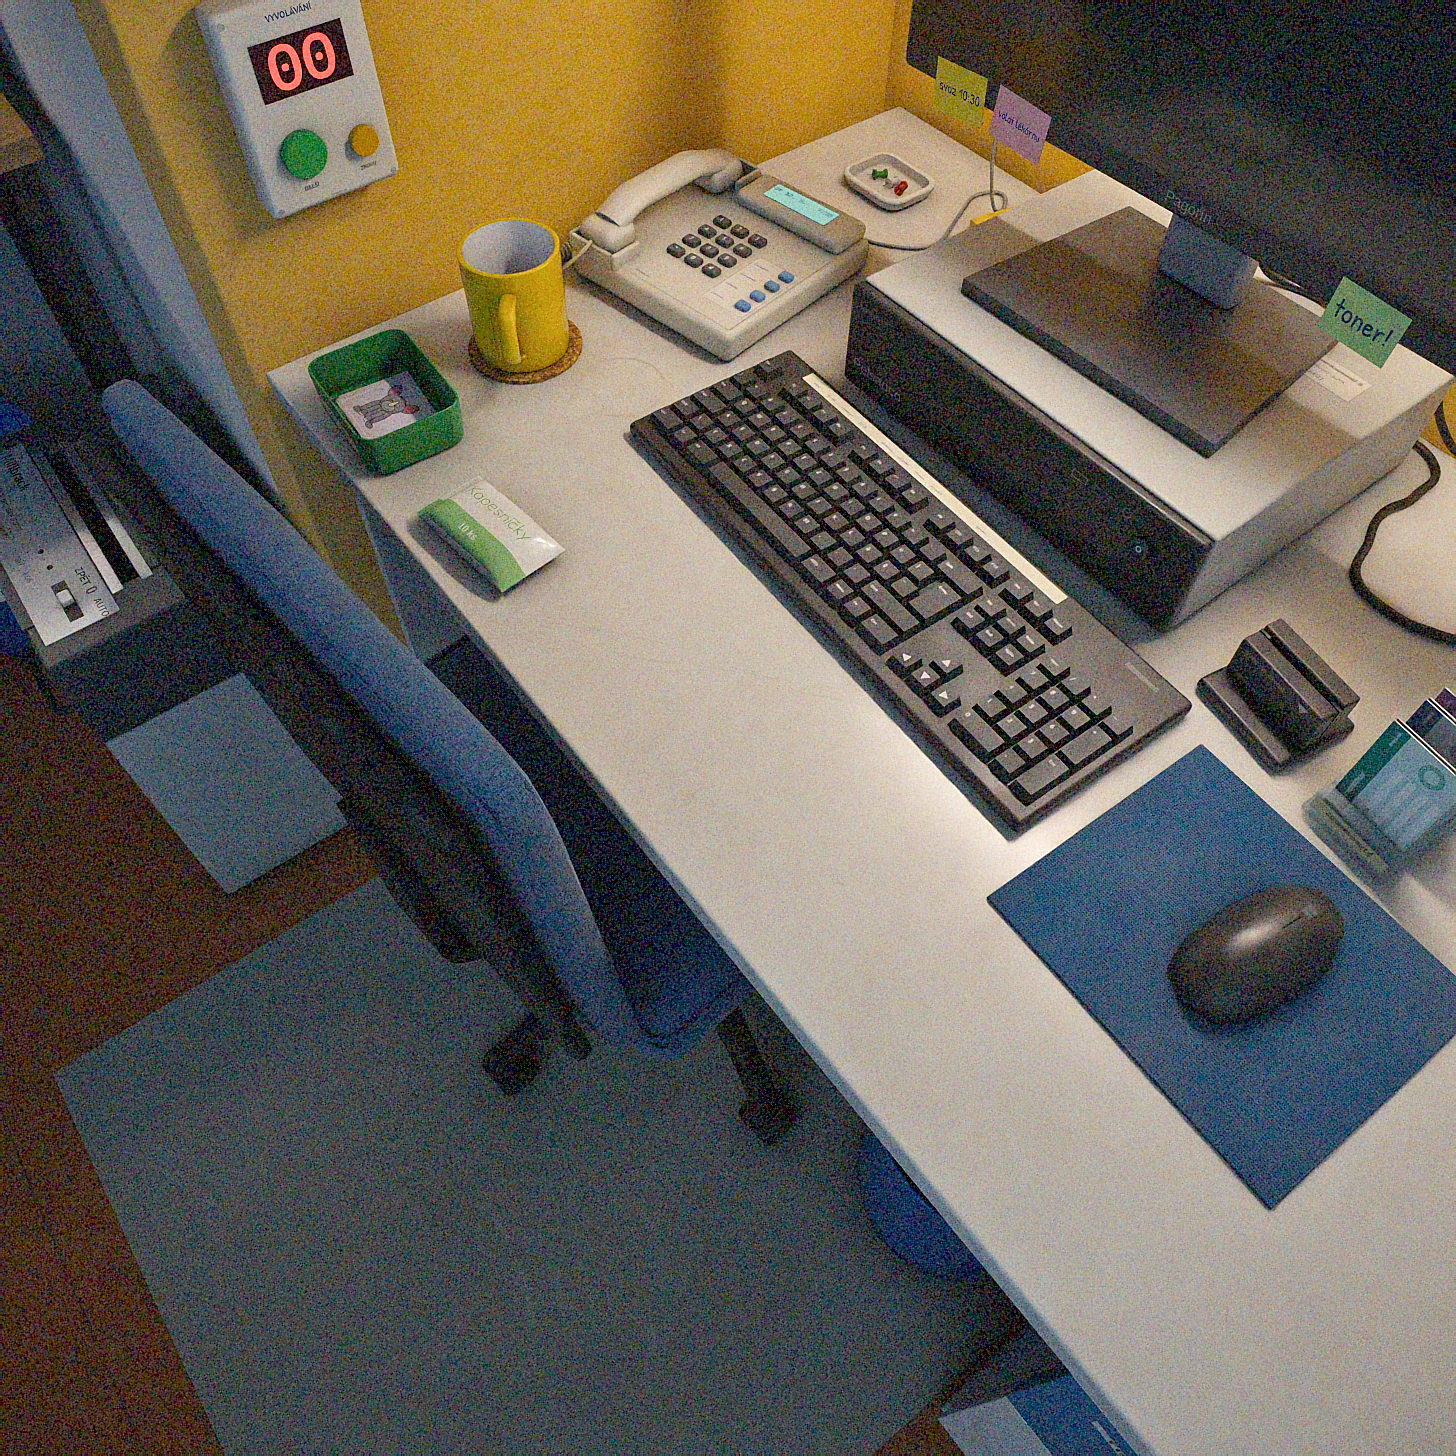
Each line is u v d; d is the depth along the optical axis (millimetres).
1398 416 793
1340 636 802
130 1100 1346
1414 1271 574
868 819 718
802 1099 1354
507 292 875
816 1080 1367
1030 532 854
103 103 899
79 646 1092
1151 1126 614
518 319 896
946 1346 1209
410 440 867
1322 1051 634
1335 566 839
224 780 1330
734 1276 1247
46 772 1599
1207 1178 599
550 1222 1276
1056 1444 799
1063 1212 590
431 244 1007
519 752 1066
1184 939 667
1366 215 670
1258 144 698
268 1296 1230
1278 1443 532
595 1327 1218
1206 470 757
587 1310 1227
